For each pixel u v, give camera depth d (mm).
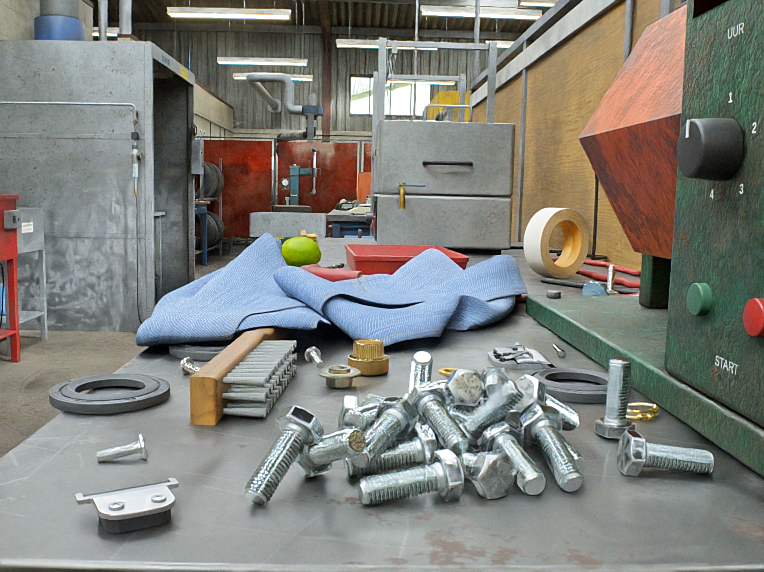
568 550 262
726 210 370
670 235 587
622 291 993
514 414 374
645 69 596
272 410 426
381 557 254
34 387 3718
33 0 5660
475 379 380
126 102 5040
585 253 1196
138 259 5178
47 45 4974
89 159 5080
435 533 274
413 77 3499
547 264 1150
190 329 552
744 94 353
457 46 2737
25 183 5086
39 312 4843
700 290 385
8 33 5265
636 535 274
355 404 377
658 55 582
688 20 414
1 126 5032
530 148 2342
